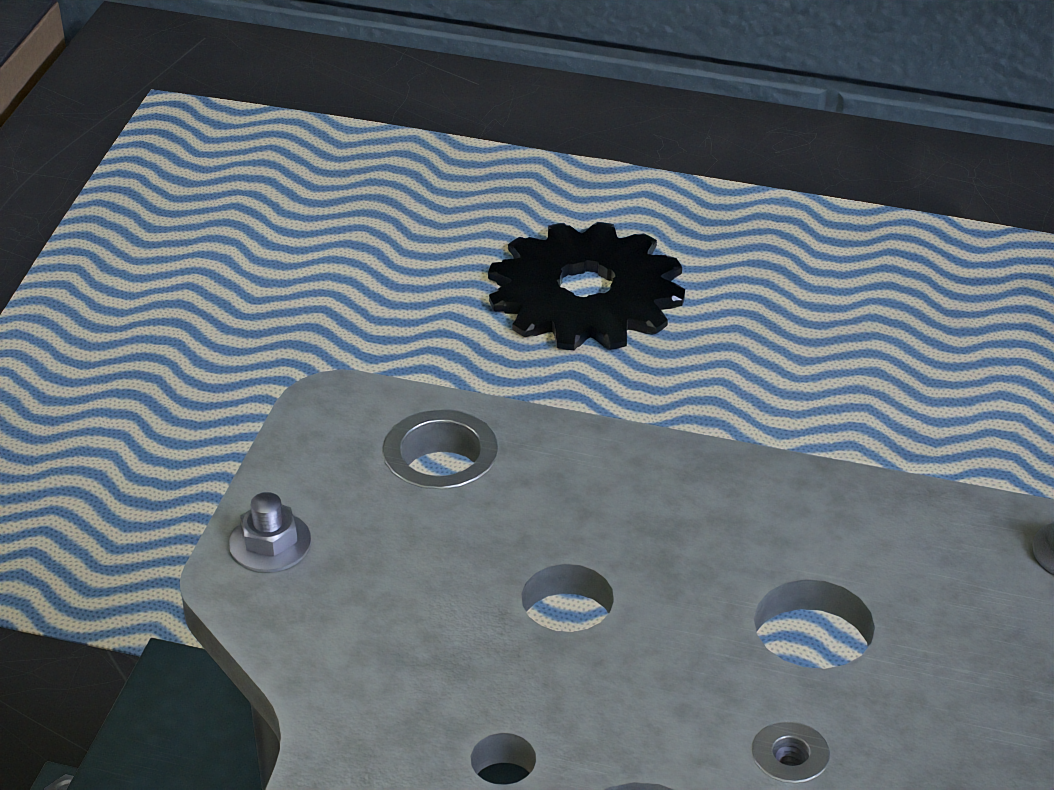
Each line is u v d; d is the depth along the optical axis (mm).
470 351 725
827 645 627
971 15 810
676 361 721
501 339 730
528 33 869
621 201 788
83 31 877
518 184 796
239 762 538
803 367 719
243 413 703
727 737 390
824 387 711
